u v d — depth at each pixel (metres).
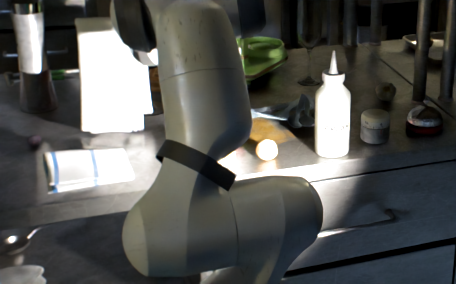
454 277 1.932
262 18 1.177
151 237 0.987
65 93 1.915
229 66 1.060
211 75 1.042
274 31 4.086
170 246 0.992
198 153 1.021
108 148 1.666
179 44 1.045
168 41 1.053
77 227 2.044
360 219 1.751
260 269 1.060
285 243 1.056
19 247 1.946
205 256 1.013
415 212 1.806
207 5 1.070
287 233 1.051
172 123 1.044
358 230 1.703
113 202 1.499
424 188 1.790
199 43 1.046
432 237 1.854
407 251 1.849
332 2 3.374
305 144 1.731
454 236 1.880
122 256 1.938
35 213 1.447
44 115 1.796
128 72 1.708
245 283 1.072
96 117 1.700
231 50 1.071
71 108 1.838
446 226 1.858
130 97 1.726
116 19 1.130
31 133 1.711
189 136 1.029
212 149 1.027
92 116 1.698
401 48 2.344
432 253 1.873
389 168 1.724
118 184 1.531
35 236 1.998
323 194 1.686
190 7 1.059
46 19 2.945
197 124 1.030
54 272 1.868
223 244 1.017
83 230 2.033
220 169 1.031
